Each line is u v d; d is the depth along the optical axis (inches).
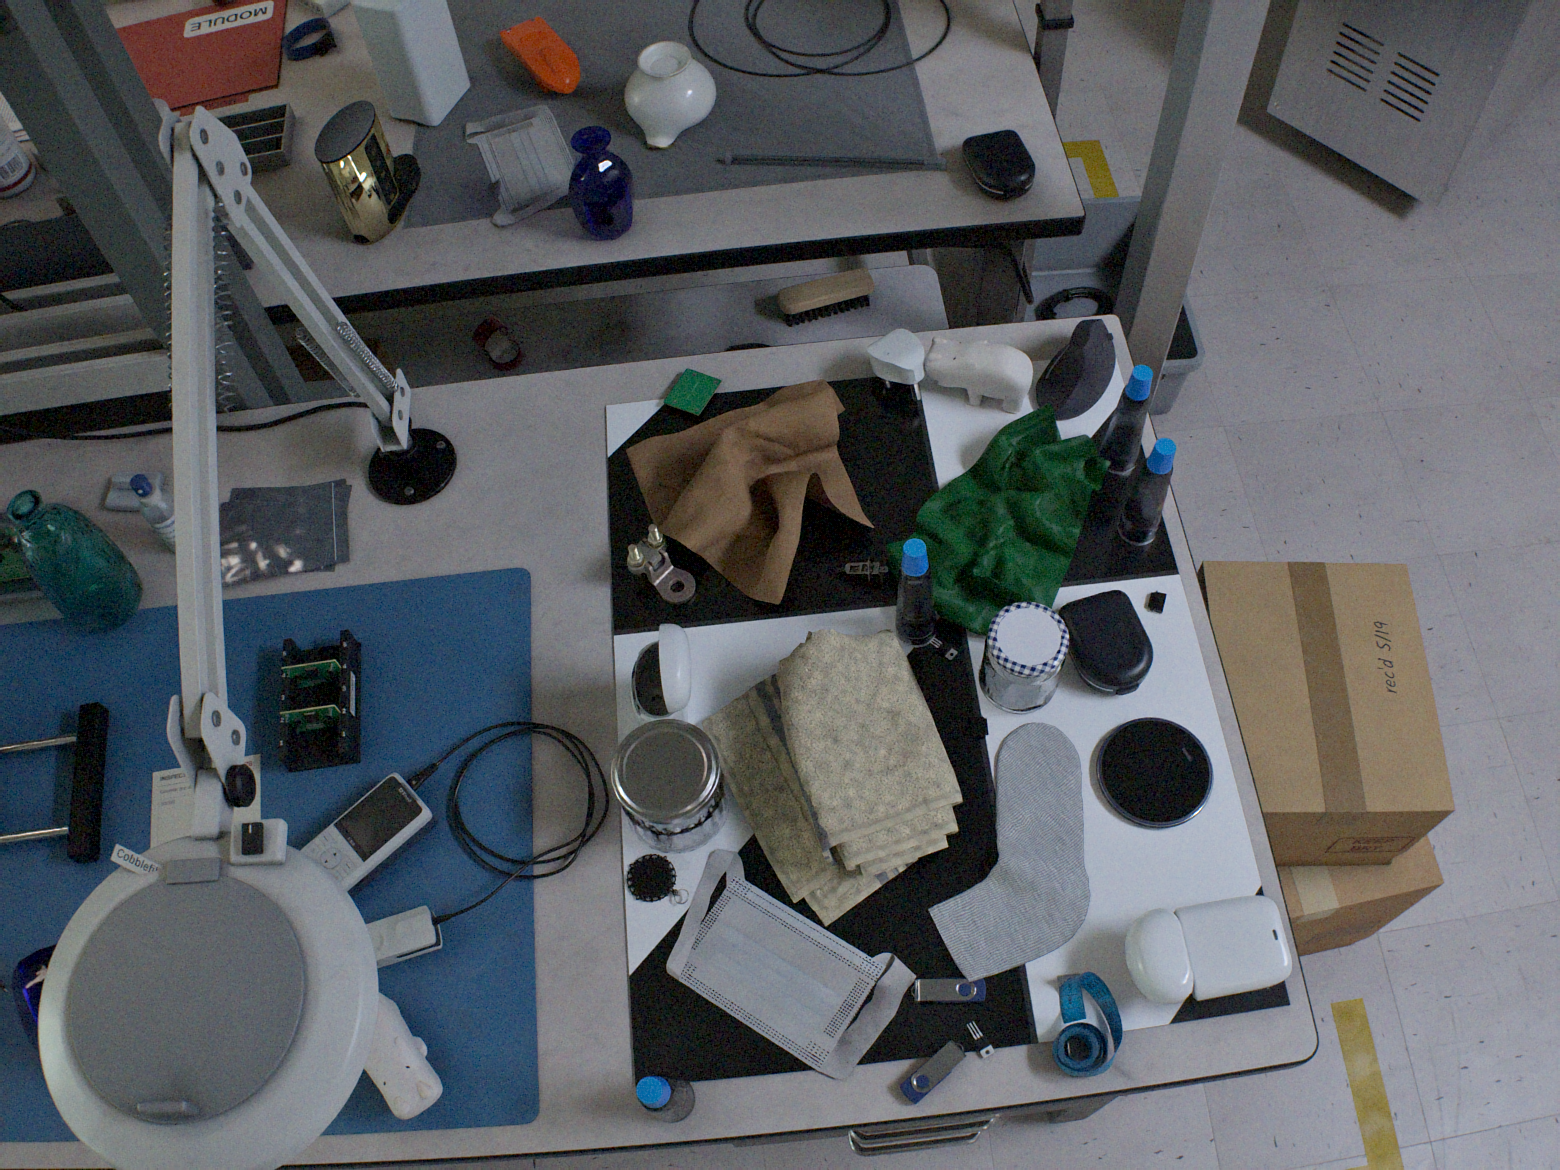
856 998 38.91
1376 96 90.54
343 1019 25.97
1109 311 92.76
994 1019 38.38
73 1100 25.11
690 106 56.77
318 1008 25.88
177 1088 24.91
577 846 41.89
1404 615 58.12
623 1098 37.79
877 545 46.93
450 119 60.00
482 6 64.48
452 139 59.25
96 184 40.74
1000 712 43.44
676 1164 65.92
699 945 39.96
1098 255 94.08
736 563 46.73
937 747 41.84
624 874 41.26
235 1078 25.00
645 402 50.68
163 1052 25.29
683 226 55.52
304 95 61.81
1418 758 54.59
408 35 55.06
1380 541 82.64
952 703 43.70
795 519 44.55
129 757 44.05
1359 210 97.70
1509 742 75.09
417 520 48.56
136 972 26.17
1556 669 77.31
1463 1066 65.78
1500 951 68.79
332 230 56.71
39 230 52.15
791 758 40.54
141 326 51.78
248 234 33.86
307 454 50.42
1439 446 86.19
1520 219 96.82
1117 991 38.58
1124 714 43.16
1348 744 55.11
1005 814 41.48
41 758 44.16
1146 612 45.04
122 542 48.79
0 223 58.80
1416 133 90.06
